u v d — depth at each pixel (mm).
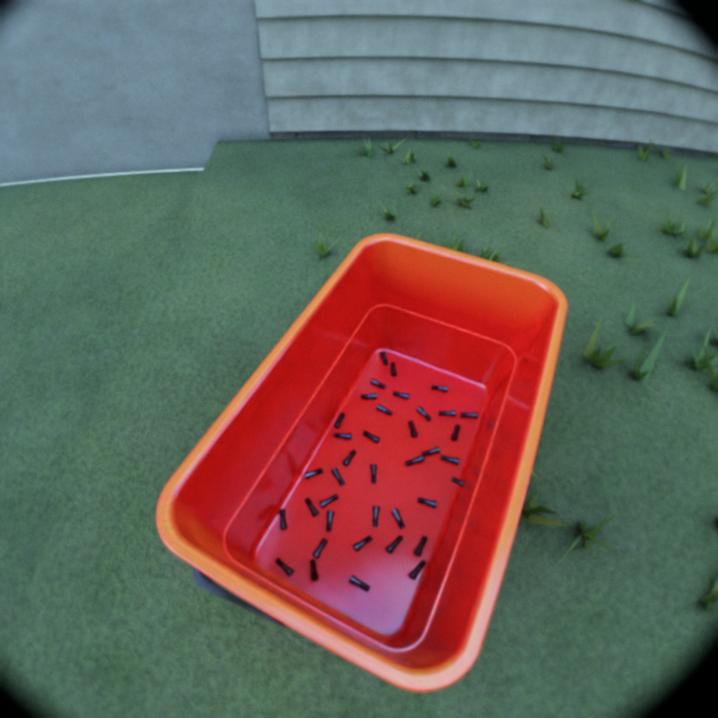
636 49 1119
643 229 1044
